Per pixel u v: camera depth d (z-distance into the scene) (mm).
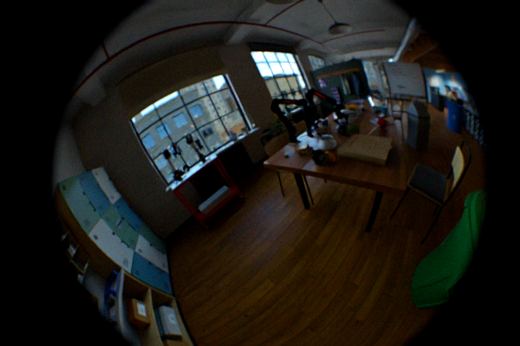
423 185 444
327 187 1533
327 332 322
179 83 1361
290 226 1287
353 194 1261
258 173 2583
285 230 1268
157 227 1585
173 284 938
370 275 550
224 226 1647
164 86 1207
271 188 1990
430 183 404
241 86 2139
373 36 1317
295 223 1294
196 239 1591
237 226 1565
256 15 825
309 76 3428
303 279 778
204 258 1254
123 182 1099
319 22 1277
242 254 1182
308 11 857
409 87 1262
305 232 1155
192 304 704
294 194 1678
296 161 833
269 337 393
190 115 1760
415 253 414
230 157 2220
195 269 1128
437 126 1094
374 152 518
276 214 1507
